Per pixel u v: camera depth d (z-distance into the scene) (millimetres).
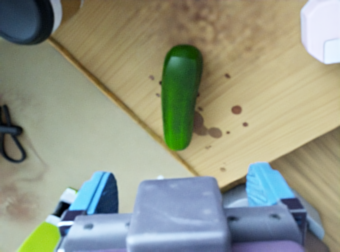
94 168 478
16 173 514
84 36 375
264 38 342
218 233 89
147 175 468
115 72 395
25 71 401
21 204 558
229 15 335
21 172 511
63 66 388
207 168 458
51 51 379
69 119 433
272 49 348
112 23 361
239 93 384
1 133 456
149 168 459
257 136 414
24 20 262
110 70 395
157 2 340
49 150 472
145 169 462
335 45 304
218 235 89
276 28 335
